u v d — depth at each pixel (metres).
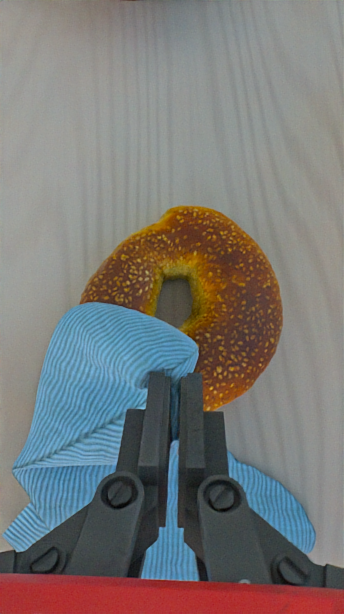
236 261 0.200
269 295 0.198
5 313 0.217
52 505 0.181
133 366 0.147
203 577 0.109
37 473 0.185
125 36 0.251
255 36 0.254
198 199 0.232
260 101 0.245
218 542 0.095
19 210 0.228
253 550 0.093
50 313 0.217
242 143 0.240
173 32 0.252
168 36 0.252
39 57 0.246
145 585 0.074
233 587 0.075
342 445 0.210
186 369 0.144
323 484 0.206
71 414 0.168
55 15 0.252
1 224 0.226
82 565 0.091
